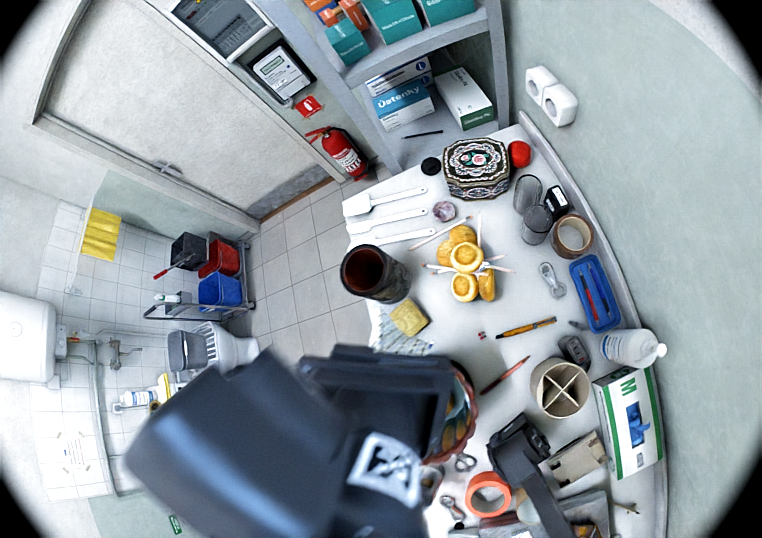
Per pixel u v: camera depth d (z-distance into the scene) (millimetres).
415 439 126
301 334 1857
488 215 624
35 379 541
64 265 1004
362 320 1687
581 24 217
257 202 2131
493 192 591
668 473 250
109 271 1333
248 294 2185
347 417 97
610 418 354
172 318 1646
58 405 708
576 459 381
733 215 120
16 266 668
